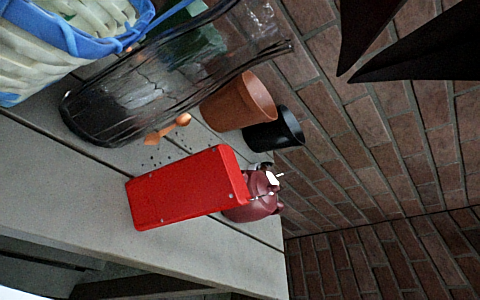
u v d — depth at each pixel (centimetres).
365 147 75.7
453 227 102.2
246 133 55.0
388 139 72.1
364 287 104.7
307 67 54.4
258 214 34.7
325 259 120.7
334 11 45.6
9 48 13.5
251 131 54.2
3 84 15.9
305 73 55.6
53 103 23.0
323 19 46.4
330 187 94.4
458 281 90.7
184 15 33.4
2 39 12.8
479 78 7.3
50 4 21.9
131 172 26.6
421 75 8.8
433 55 7.5
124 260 22.3
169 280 46.7
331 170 85.2
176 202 21.7
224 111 41.9
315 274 118.6
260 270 37.5
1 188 17.2
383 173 86.2
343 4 7.8
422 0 43.5
